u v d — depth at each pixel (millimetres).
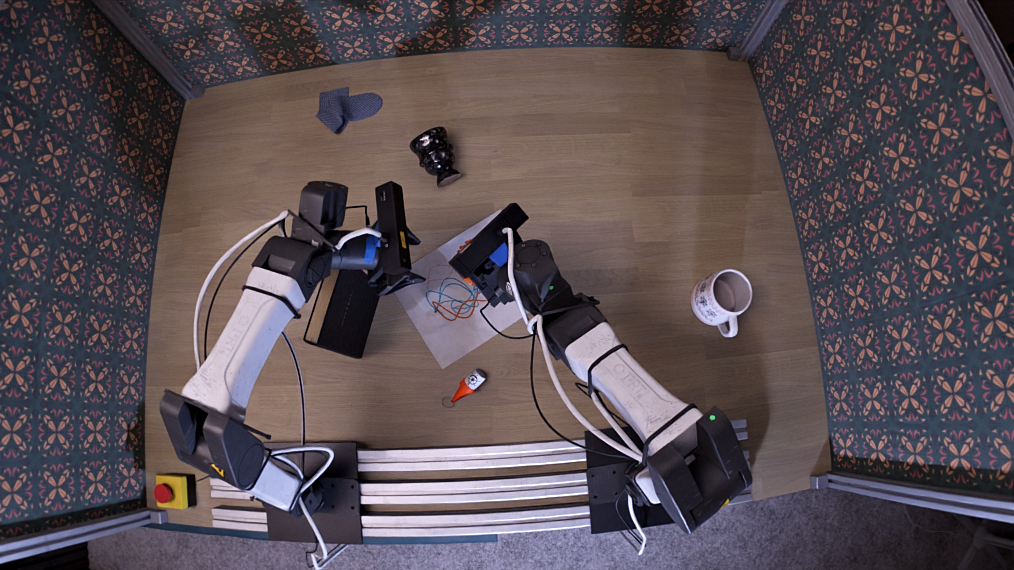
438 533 812
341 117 1049
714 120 1064
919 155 607
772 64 1000
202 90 1068
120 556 1507
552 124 1052
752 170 1034
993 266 485
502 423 900
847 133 780
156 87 946
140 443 856
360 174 1020
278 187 1013
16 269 571
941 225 578
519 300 610
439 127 959
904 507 1581
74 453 663
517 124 1051
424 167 978
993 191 473
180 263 969
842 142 799
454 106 1061
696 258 981
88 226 750
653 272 972
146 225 938
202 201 1005
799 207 978
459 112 1058
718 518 1599
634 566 1560
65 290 686
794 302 960
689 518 440
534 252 608
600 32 1055
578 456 848
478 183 1015
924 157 596
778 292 965
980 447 500
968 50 469
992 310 489
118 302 835
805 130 917
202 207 1002
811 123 891
